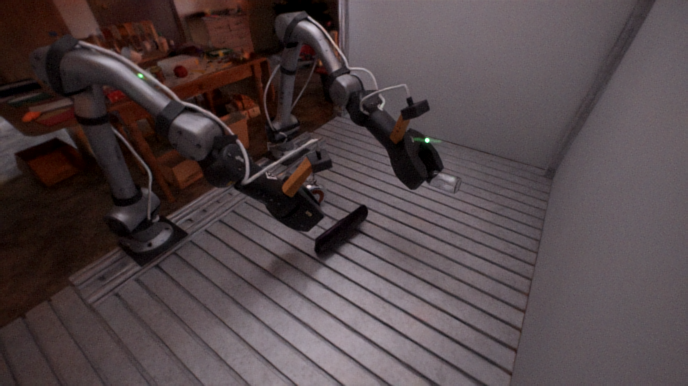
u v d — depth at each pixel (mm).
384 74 1205
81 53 415
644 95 489
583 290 401
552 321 461
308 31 688
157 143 2713
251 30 4972
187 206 866
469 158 1109
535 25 842
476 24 924
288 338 594
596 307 347
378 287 683
